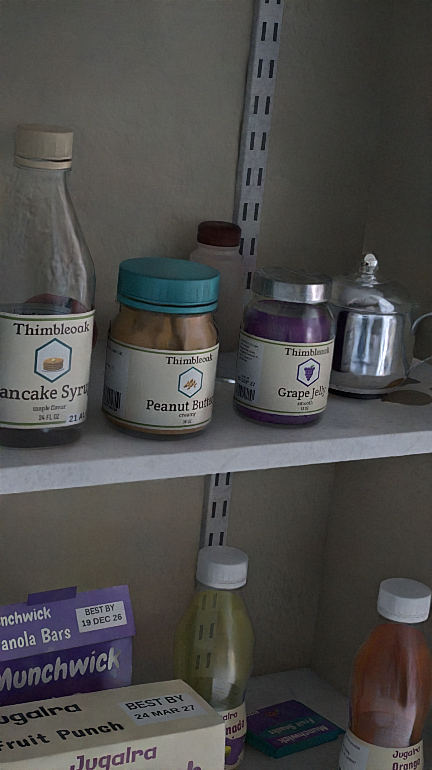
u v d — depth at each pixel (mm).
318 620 1609
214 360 1126
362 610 1540
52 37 1285
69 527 1431
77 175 1333
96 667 1308
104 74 1318
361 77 1447
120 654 1319
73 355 1063
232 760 1363
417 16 1413
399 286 1268
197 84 1365
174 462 1102
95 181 1343
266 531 1547
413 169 1430
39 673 1277
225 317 1368
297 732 1449
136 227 1376
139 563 1482
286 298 1151
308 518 1569
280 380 1162
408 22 1424
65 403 1070
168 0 1328
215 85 1374
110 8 1303
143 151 1357
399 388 1320
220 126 1388
